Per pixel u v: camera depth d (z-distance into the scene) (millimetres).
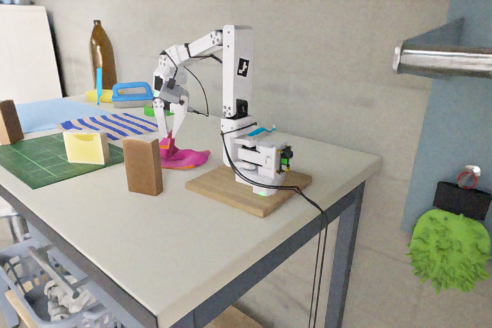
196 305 403
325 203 610
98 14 1384
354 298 963
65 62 1692
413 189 752
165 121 714
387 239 846
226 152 577
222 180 626
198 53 586
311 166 728
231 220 527
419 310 845
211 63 1060
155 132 934
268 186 562
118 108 1176
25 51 1525
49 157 747
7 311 1341
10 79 1511
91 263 431
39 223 531
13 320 1368
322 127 874
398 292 868
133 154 577
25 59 1533
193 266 427
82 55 1564
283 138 899
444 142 685
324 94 845
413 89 712
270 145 585
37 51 1560
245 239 482
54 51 1736
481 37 600
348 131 832
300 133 923
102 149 702
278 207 566
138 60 1298
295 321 1149
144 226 508
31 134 906
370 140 803
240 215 541
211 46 560
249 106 610
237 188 597
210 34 554
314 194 610
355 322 985
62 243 484
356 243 909
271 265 570
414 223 770
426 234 708
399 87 729
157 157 578
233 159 620
